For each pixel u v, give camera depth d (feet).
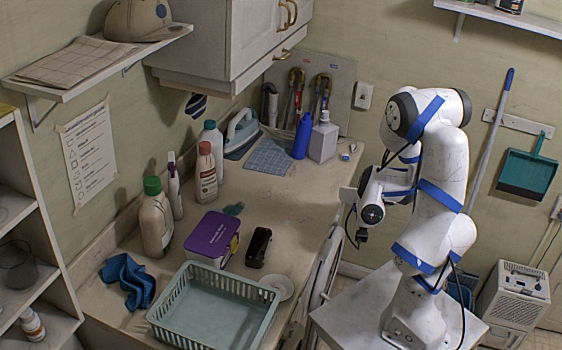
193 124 5.956
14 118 2.391
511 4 4.661
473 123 6.177
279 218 5.384
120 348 4.080
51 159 3.545
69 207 3.917
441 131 3.089
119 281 4.354
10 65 2.862
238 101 7.245
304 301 5.670
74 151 3.802
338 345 3.878
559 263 6.643
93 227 4.351
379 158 7.065
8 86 2.797
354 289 4.435
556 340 7.230
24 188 2.733
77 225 4.088
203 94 4.584
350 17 6.091
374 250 8.057
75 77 2.790
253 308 4.221
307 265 4.766
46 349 3.171
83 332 4.269
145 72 4.580
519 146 6.058
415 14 5.726
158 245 4.557
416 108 3.133
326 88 6.630
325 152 6.357
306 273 4.668
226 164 6.261
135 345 3.889
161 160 5.383
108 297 4.163
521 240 6.799
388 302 4.304
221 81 4.358
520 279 6.538
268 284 4.471
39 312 3.466
